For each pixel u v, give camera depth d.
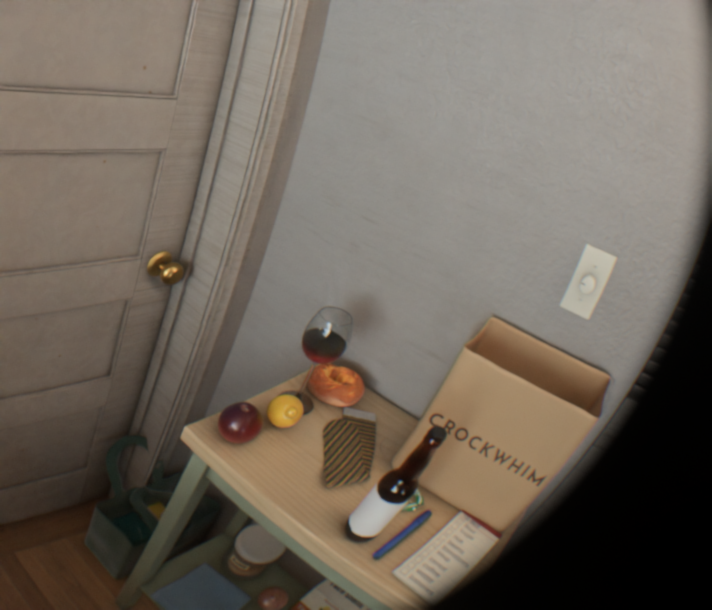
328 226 1.040
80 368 1.129
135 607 0.920
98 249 1.054
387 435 0.745
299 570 0.915
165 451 1.220
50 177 0.946
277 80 1.012
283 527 0.566
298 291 1.087
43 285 0.991
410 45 0.904
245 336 1.199
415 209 0.879
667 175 0.470
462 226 0.795
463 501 0.523
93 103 0.941
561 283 0.615
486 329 0.701
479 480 0.515
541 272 0.652
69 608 0.889
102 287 1.077
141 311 1.164
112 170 1.017
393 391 0.855
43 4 0.849
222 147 1.101
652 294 0.458
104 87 0.956
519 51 0.720
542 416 0.467
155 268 1.131
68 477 1.231
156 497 1.225
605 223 0.562
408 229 0.887
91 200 1.010
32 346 1.032
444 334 0.790
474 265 0.764
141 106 1.001
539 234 0.667
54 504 1.245
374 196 0.956
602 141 0.582
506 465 0.486
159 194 1.088
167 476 1.308
